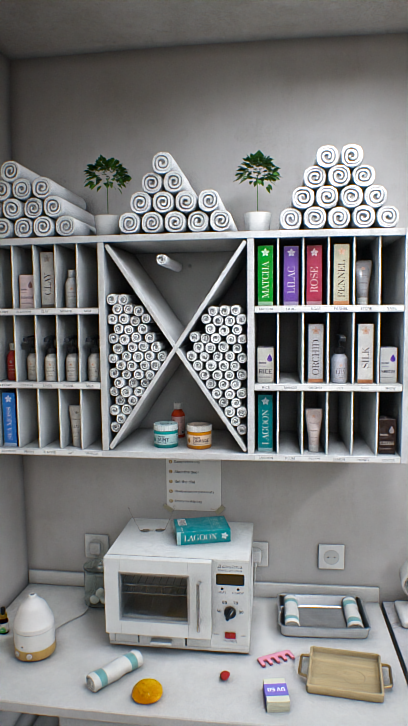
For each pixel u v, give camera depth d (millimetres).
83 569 1875
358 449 1485
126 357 1491
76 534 1866
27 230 1484
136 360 1479
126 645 1529
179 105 1688
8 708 1297
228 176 1690
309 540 1766
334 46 1614
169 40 1634
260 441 1473
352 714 1246
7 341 1585
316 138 1646
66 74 1722
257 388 1431
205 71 1668
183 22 1530
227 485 1783
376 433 1408
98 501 1844
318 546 1765
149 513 1825
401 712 1247
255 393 1525
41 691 1333
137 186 1728
